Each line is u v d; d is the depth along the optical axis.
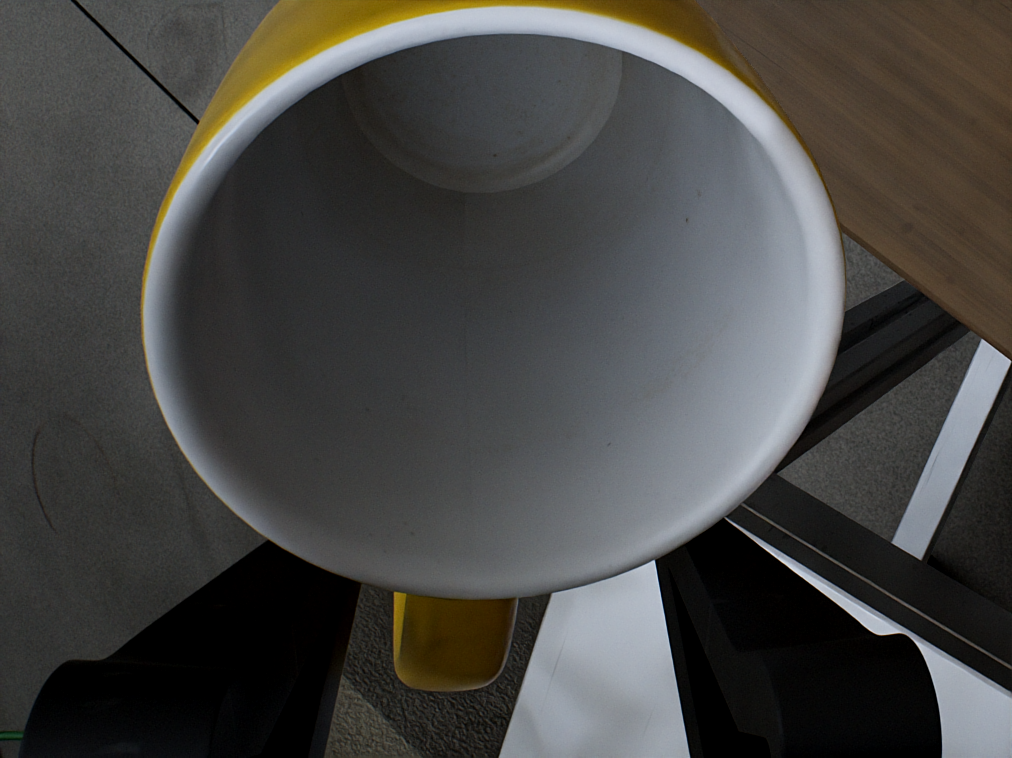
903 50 0.398
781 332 0.177
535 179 0.250
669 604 0.189
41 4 1.866
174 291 0.137
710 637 0.164
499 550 0.173
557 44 0.239
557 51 0.240
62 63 1.862
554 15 0.135
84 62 1.837
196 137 0.135
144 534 1.943
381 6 0.134
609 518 0.179
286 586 0.155
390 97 0.234
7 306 2.022
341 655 0.175
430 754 1.088
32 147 1.926
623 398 0.200
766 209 0.183
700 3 0.426
